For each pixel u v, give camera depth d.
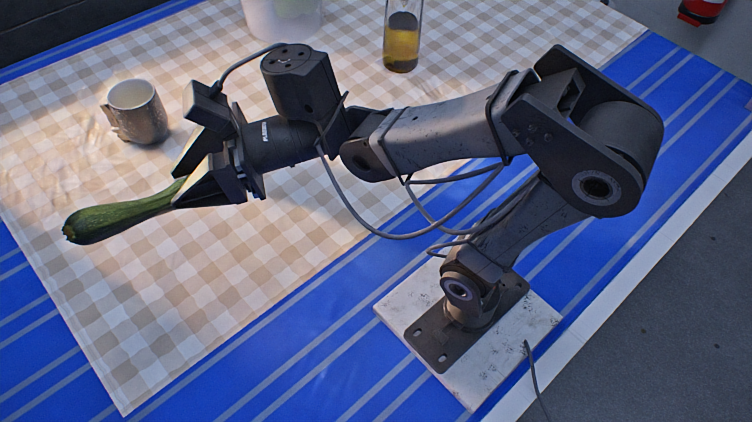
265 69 0.549
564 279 0.797
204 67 1.043
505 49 1.117
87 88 0.994
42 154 0.895
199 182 0.606
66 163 0.886
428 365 0.696
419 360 0.713
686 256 1.786
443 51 1.104
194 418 0.658
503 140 0.437
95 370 0.687
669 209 0.884
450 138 0.468
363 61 1.074
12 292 0.747
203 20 1.132
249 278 0.774
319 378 0.694
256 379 0.689
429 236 0.832
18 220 0.816
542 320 0.738
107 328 0.721
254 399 0.674
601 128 0.407
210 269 0.780
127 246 0.797
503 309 0.735
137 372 0.687
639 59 1.117
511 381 0.702
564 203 0.454
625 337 1.604
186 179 0.651
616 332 1.612
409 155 0.515
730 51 2.187
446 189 0.889
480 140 0.450
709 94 1.060
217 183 0.618
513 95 0.454
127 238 0.806
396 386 0.692
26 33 1.138
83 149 0.906
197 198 0.620
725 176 0.937
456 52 1.104
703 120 1.015
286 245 0.810
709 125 1.008
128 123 0.850
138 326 0.724
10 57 1.144
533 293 0.762
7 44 1.124
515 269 0.803
